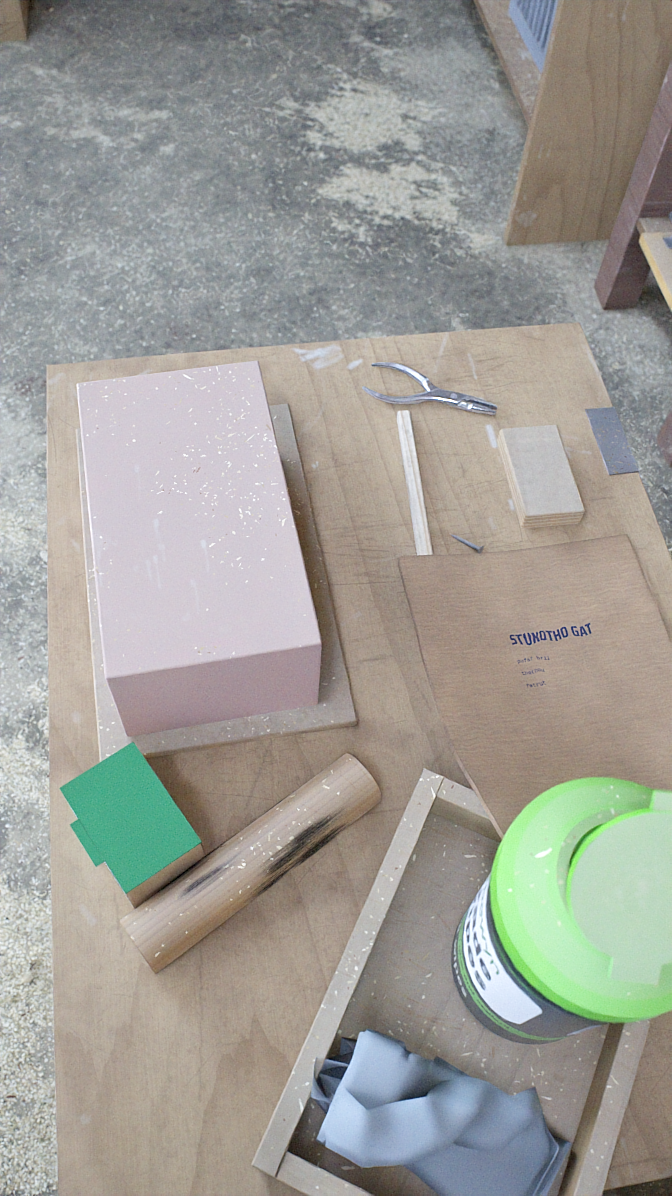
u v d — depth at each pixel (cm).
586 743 75.9
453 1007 65.8
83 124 211.5
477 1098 58.1
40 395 171.6
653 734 76.8
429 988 66.4
